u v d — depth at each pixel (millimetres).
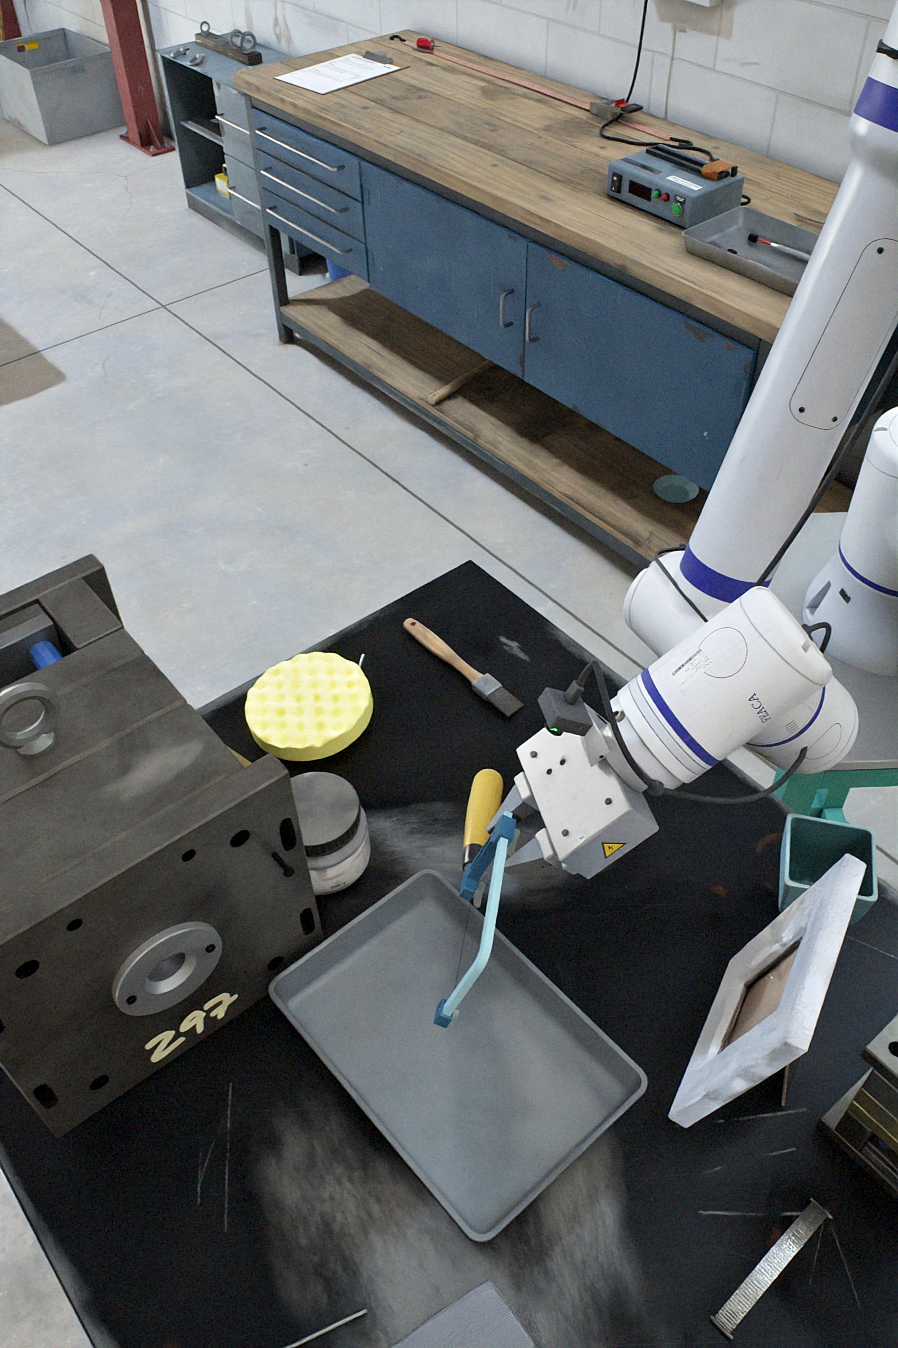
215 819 836
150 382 3503
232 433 3285
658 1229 889
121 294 3940
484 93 2892
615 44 2770
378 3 3419
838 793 1978
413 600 1438
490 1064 992
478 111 2793
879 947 1068
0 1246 1690
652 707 877
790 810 1186
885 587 1260
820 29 2315
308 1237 890
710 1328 836
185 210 4457
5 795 849
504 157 2573
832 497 2787
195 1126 956
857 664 1328
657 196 2269
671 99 2717
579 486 2835
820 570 1399
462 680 1334
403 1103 967
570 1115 957
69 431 3312
